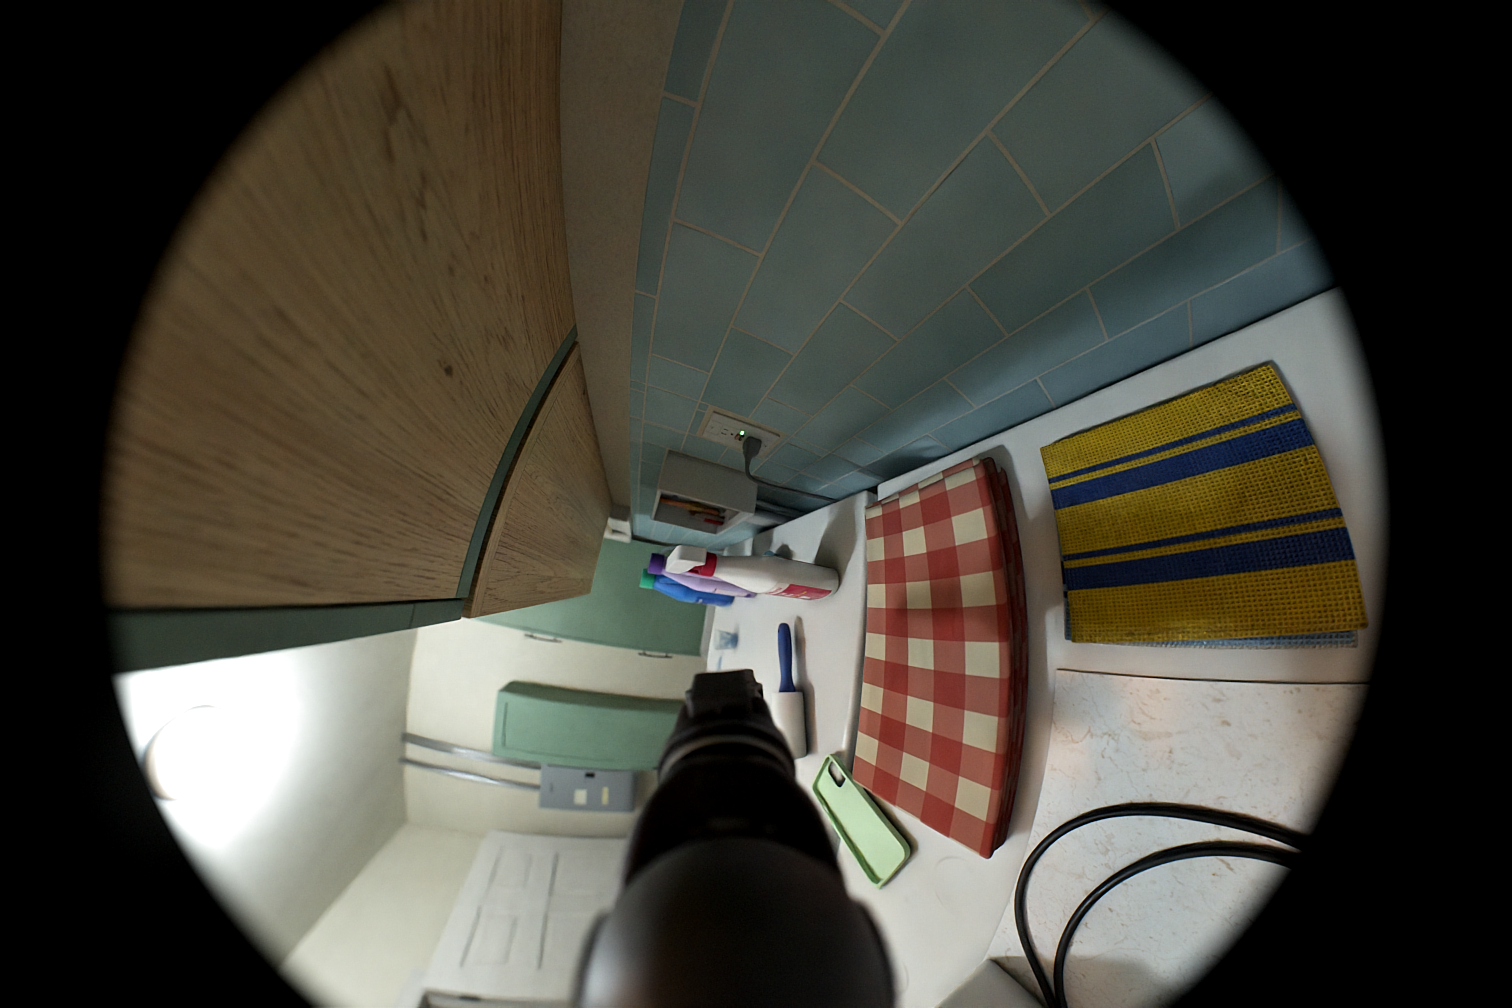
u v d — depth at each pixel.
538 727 1.204
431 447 0.113
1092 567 0.115
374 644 0.828
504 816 1.088
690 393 0.347
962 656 0.178
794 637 0.467
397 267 0.053
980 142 0.064
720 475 0.535
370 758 0.678
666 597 1.464
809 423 0.375
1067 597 0.130
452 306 0.091
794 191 0.121
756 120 0.082
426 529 0.122
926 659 0.207
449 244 0.070
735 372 0.302
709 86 0.065
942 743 0.167
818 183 0.113
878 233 0.136
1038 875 0.077
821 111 0.073
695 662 1.829
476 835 0.967
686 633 1.465
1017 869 0.091
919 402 0.291
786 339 0.247
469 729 1.166
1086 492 0.124
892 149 0.084
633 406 0.385
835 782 0.283
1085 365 0.164
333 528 0.061
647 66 0.053
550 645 1.497
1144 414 0.089
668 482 0.492
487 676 1.296
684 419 0.407
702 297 0.212
